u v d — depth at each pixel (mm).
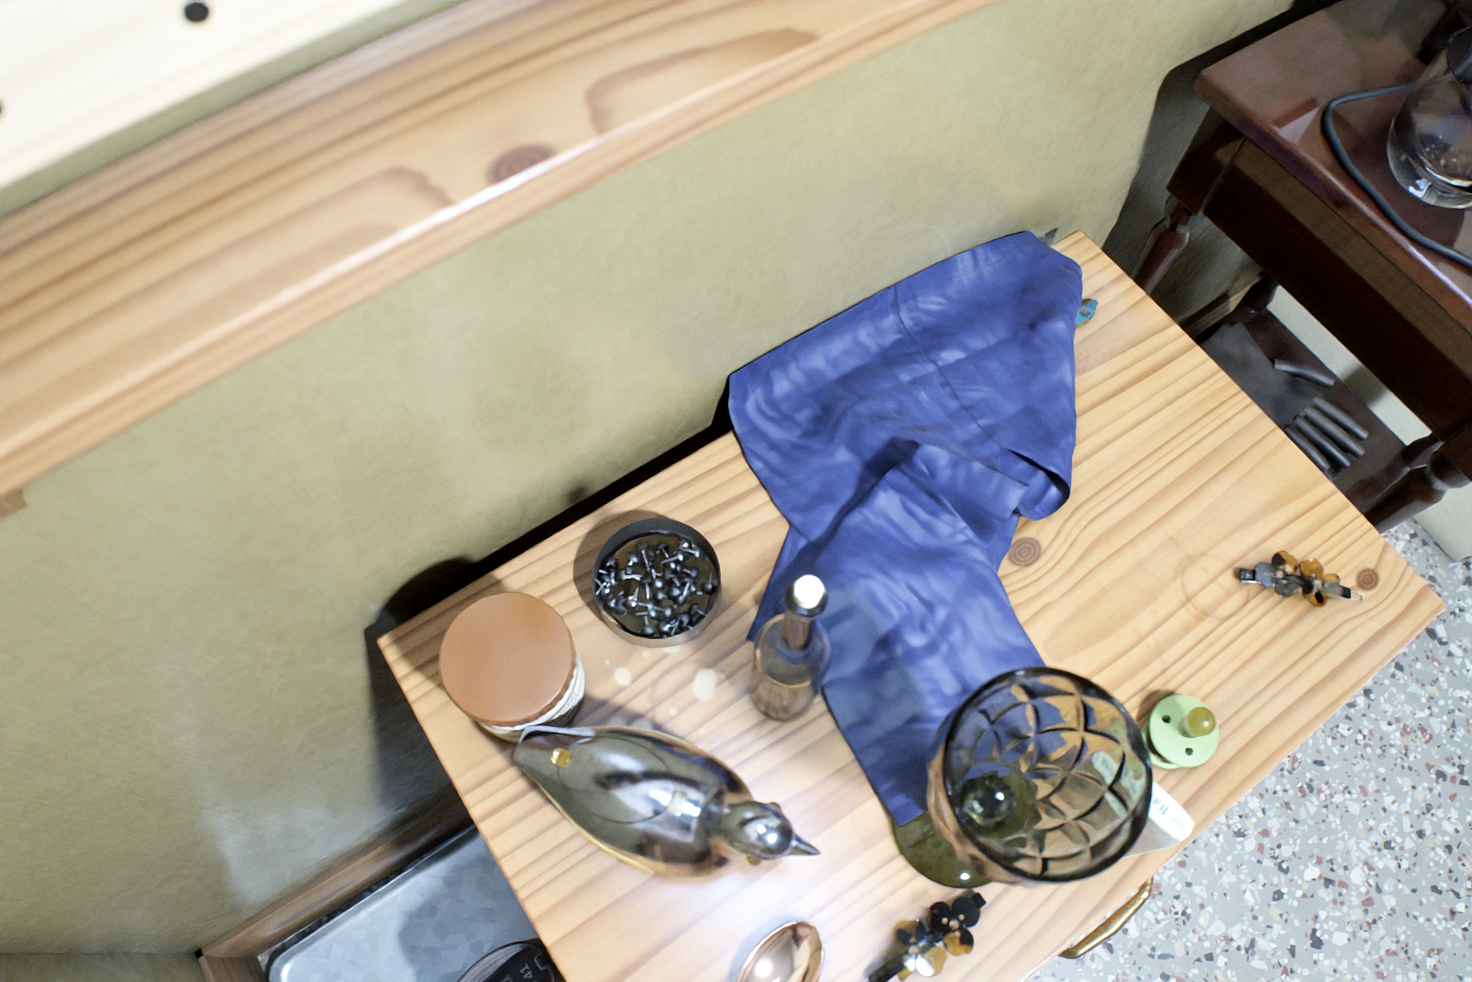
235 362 262
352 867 1008
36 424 237
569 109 284
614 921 522
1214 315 1337
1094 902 525
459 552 615
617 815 480
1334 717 1181
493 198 272
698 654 590
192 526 438
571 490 639
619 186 431
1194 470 645
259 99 288
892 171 555
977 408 660
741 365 639
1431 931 1064
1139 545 621
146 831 664
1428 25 652
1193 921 1077
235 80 284
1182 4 591
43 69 193
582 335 507
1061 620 599
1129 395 671
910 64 481
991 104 557
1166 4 579
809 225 550
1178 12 596
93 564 415
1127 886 528
